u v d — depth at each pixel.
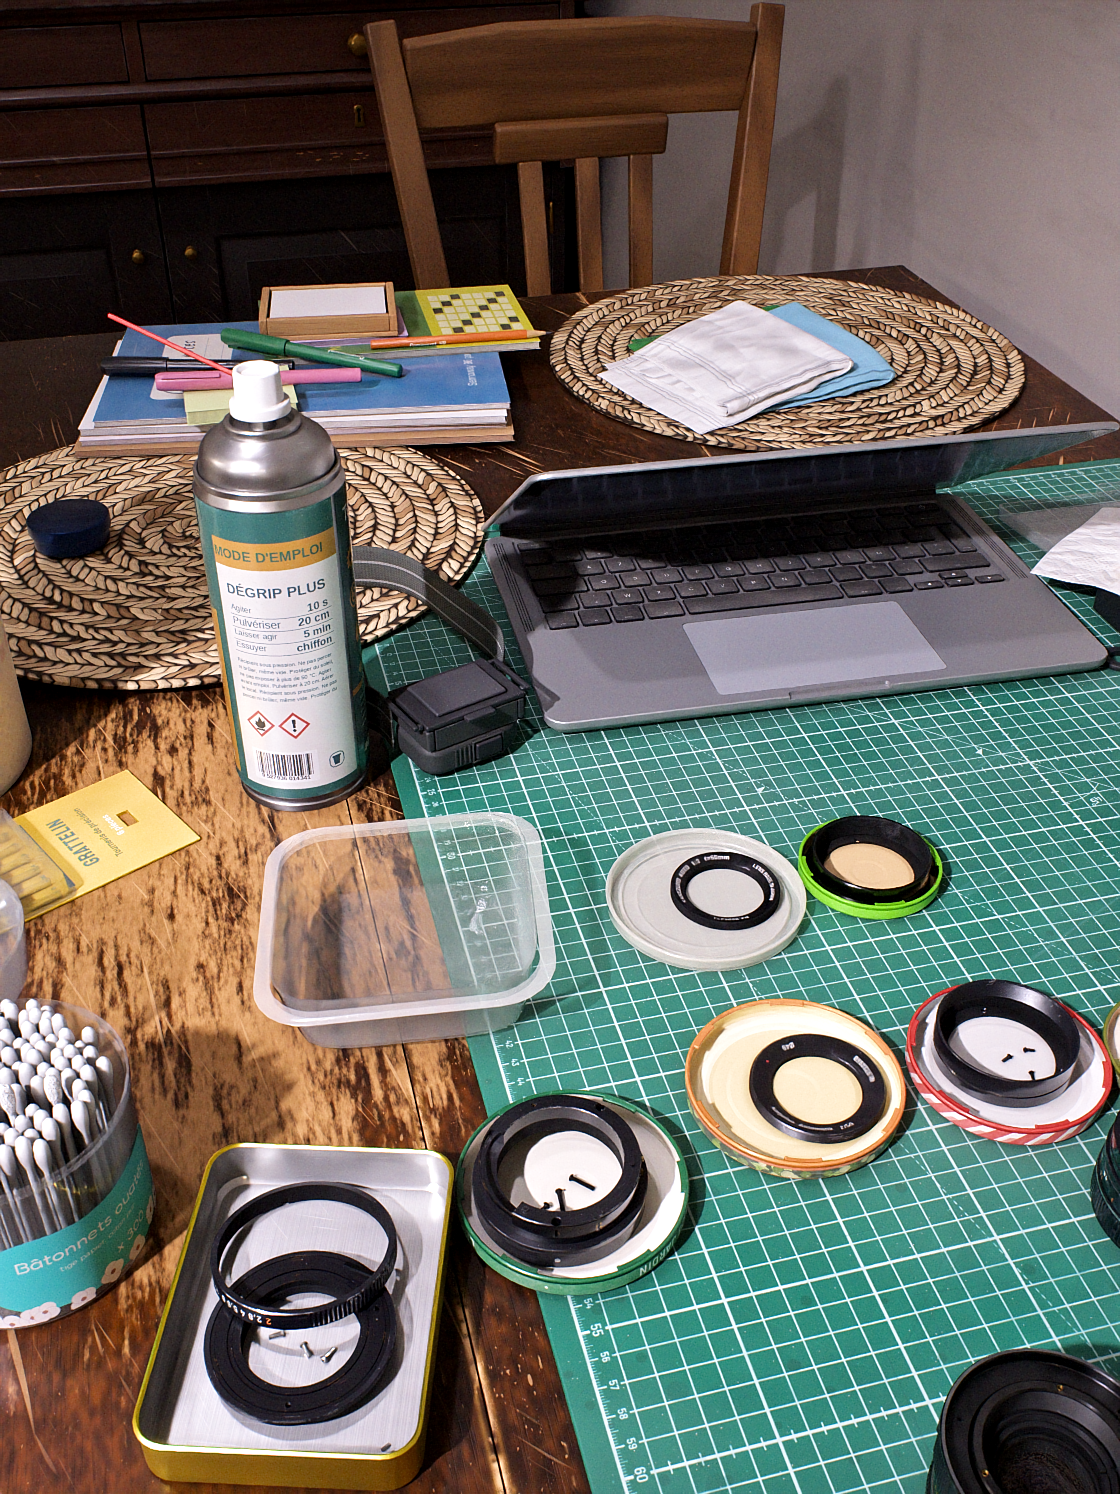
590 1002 0.609
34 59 2.074
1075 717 0.776
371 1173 0.534
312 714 0.685
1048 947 0.635
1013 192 1.282
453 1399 0.472
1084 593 0.882
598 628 0.826
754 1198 0.530
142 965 0.631
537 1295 0.500
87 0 2.023
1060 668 0.798
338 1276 0.498
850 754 0.750
